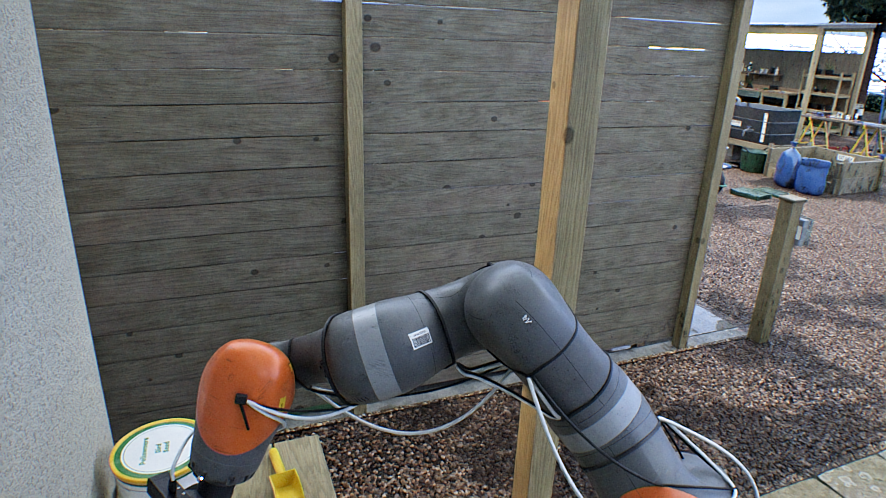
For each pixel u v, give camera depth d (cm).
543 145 292.7
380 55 248.2
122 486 112.6
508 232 302.1
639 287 350.1
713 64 315.7
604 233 326.2
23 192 90.3
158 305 248.1
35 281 92.0
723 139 326.8
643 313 358.8
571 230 147.0
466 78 265.9
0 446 71.5
